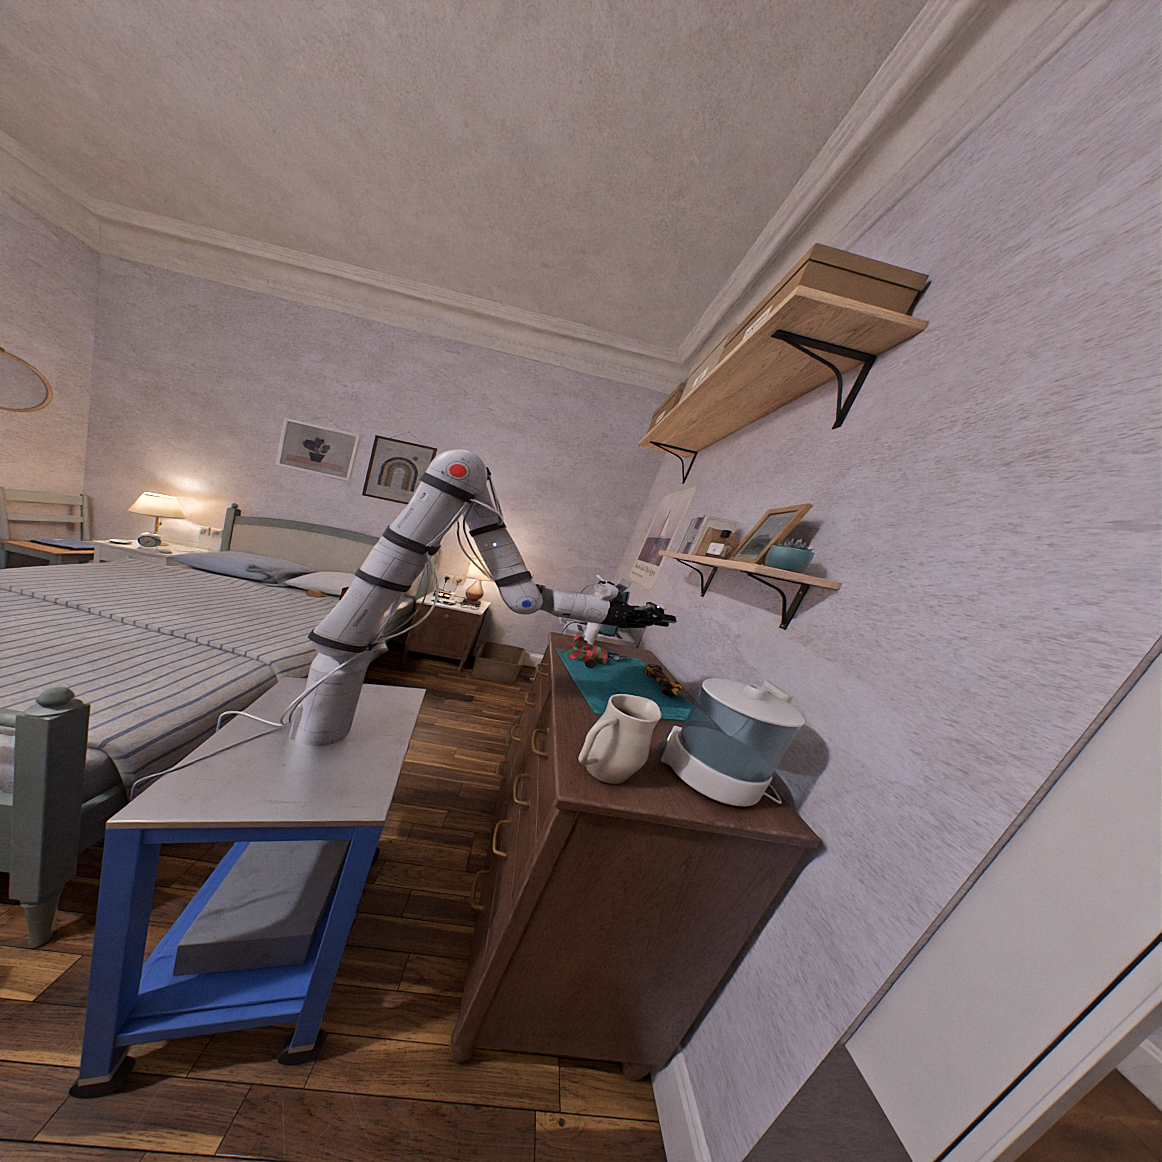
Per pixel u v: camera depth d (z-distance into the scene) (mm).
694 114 983
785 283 813
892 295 762
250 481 2419
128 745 765
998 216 662
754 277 1432
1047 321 527
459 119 1120
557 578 2629
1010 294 592
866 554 682
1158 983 294
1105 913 327
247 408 2314
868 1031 453
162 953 630
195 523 2474
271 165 1431
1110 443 421
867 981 463
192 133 1364
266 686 1130
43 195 1816
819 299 713
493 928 667
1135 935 310
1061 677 394
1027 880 375
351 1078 642
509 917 586
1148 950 305
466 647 2340
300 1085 623
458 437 2387
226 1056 637
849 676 630
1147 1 547
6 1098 554
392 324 2216
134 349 2221
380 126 1191
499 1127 624
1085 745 370
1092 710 366
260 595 1754
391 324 2218
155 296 2159
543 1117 644
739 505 1218
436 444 2393
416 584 2533
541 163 1200
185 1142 549
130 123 1378
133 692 901
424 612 2279
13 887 662
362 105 1139
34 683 859
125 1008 540
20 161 1653
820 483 872
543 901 583
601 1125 649
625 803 539
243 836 483
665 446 1828
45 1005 650
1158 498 373
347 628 576
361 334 2233
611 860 567
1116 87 547
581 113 1036
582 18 847
